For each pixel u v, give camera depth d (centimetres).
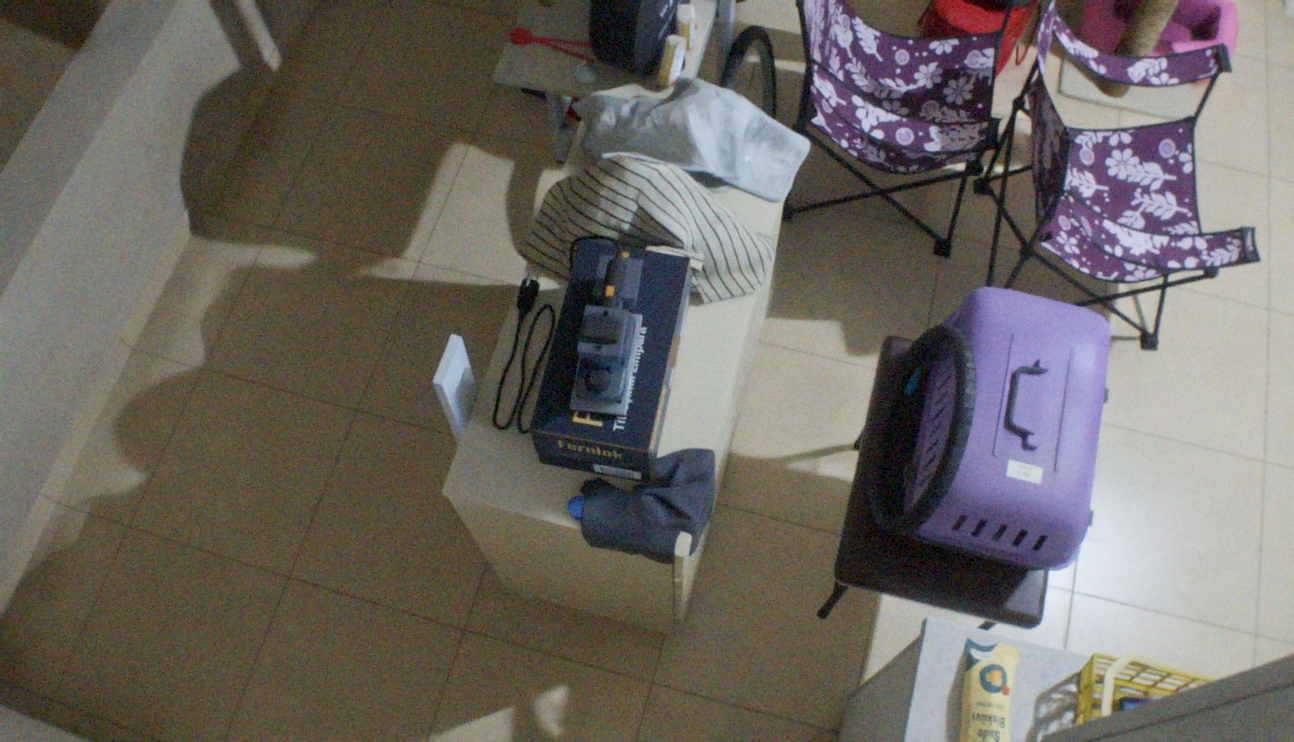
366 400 285.1
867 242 302.2
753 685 250.4
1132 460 271.7
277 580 264.2
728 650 254.1
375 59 336.6
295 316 296.8
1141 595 256.4
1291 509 264.4
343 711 249.9
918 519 183.7
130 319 289.7
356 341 292.9
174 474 277.1
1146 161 273.3
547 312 200.0
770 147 212.3
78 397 274.9
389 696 251.3
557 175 314.9
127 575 265.4
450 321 294.7
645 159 196.3
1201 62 256.6
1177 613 254.1
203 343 293.9
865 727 201.5
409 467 276.5
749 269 201.7
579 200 194.0
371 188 314.9
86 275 266.9
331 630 258.4
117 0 277.2
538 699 250.3
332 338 293.5
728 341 196.4
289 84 333.4
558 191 204.6
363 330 294.3
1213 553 260.2
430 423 281.7
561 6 239.7
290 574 264.8
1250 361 282.9
